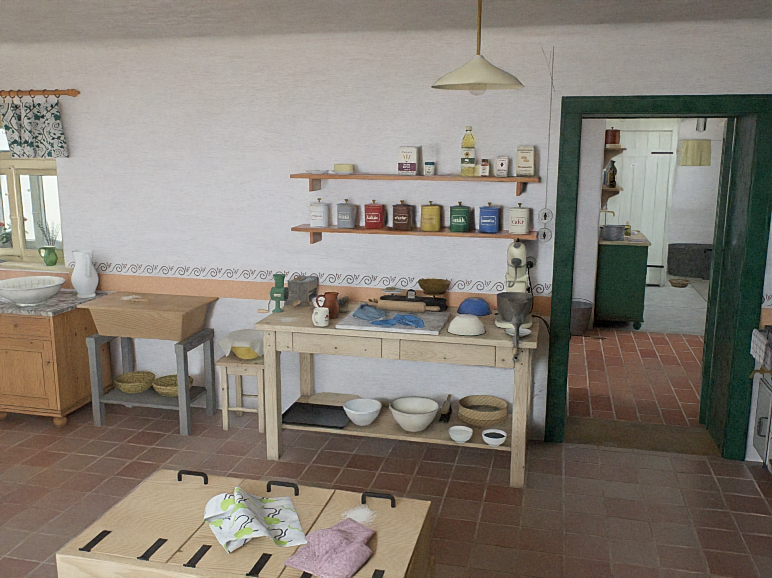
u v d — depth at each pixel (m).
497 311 4.224
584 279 6.937
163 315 4.339
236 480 2.284
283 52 4.303
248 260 4.615
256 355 4.467
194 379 4.876
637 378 5.537
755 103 3.746
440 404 4.495
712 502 3.635
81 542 1.930
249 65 4.368
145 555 1.867
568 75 3.954
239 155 4.493
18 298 4.424
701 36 3.765
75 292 4.900
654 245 8.942
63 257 5.073
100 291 4.918
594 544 3.251
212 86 4.449
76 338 4.607
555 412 4.309
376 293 4.454
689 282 8.974
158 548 1.900
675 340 6.605
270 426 4.054
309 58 4.273
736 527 3.404
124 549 1.897
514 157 4.105
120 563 1.836
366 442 4.340
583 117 4.370
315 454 4.172
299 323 3.928
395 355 3.808
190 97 4.496
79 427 4.555
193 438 4.390
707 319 4.865
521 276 3.975
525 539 3.290
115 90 4.607
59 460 4.084
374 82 4.210
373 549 1.901
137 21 3.788
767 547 3.234
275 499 2.141
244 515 1.946
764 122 3.753
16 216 5.081
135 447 4.260
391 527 2.009
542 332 4.259
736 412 4.064
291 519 2.044
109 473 3.926
